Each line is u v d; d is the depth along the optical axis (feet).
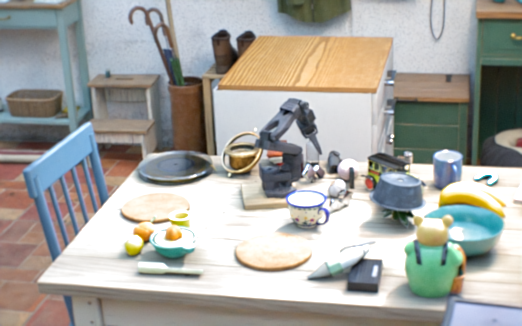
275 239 7.962
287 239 7.953
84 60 16.918
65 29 16.040
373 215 8.420
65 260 7.833
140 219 8.435
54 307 12.064
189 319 7.604
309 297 7.122
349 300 7.057
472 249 7.403
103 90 16.985
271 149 8.468
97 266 7.714
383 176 8.188
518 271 7.363
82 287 7.443
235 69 12.613
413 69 15.909
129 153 17.089
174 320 7.637
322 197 8.275
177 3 16.326
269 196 8.712
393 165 8.688
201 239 8.105
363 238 8.005
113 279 7.498
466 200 8.144
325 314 7.086
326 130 11.933
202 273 7.538
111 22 16.702
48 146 17.590
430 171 9.310
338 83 11.842
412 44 15.757
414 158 15.151
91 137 9.317
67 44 16.147
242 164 9.314
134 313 7.691
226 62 15.459
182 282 7.412
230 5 16.148
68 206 8.875
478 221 7.894
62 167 8.786
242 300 7.186
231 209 8.656
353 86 11.701
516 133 15.376
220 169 9.567
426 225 6.910
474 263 7.515
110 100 17.071
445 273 6.939
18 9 16.030
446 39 15.609
